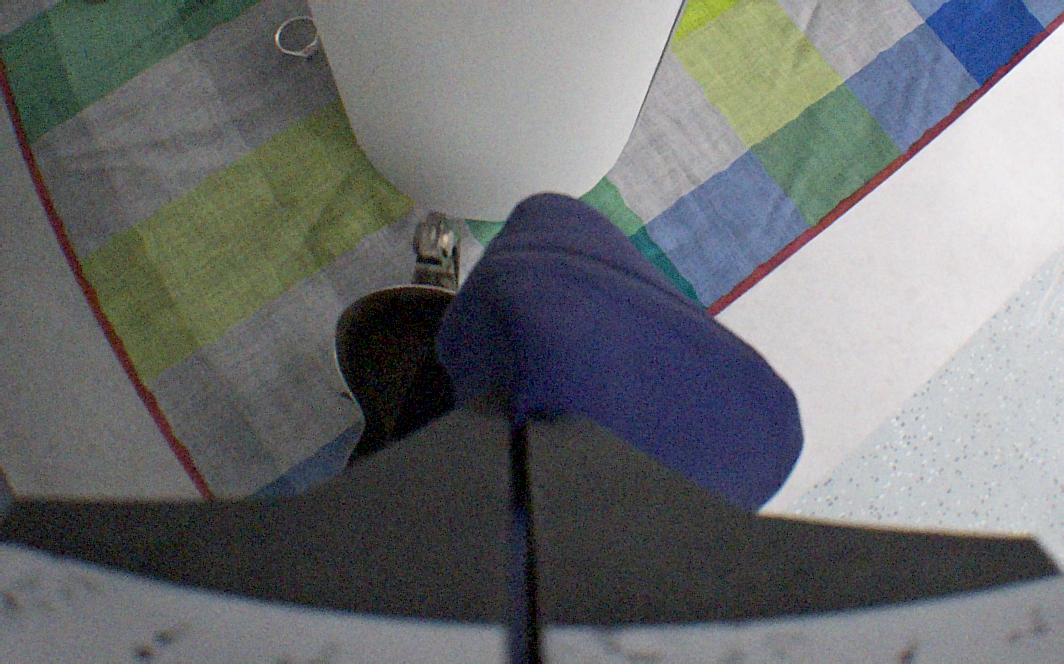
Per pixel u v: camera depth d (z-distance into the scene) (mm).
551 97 243
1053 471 1232
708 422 123
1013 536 60
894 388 348
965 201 390
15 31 335
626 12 216
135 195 320
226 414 294
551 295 111
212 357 302
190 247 317
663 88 385
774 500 321
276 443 294
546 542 59
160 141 332
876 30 418
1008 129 410
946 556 57
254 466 288
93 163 321
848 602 53
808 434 334
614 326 113
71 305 296
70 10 345
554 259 123
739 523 65
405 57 222
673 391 117
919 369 353
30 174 312
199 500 57
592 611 50
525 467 97
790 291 358
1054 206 398
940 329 362
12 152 315
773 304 355
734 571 56
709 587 54
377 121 278
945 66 417
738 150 379
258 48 357
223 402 296
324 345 313
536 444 84
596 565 56
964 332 364
